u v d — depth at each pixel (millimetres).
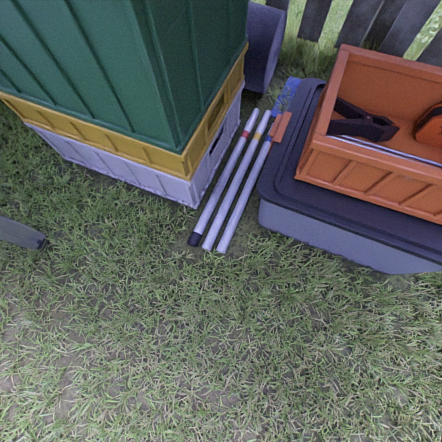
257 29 541
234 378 442
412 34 602
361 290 506
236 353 462
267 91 704
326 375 452
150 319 484
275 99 693
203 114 381
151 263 507
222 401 439
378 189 326
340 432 412
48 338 476
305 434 421
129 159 451
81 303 499
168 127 307
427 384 447
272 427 424
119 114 336
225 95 462
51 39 256
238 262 517
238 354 459
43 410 434
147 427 425
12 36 276
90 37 232
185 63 284
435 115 349
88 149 502
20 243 478
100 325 484
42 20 237
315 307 495
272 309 475
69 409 435
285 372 447
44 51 269
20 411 434
